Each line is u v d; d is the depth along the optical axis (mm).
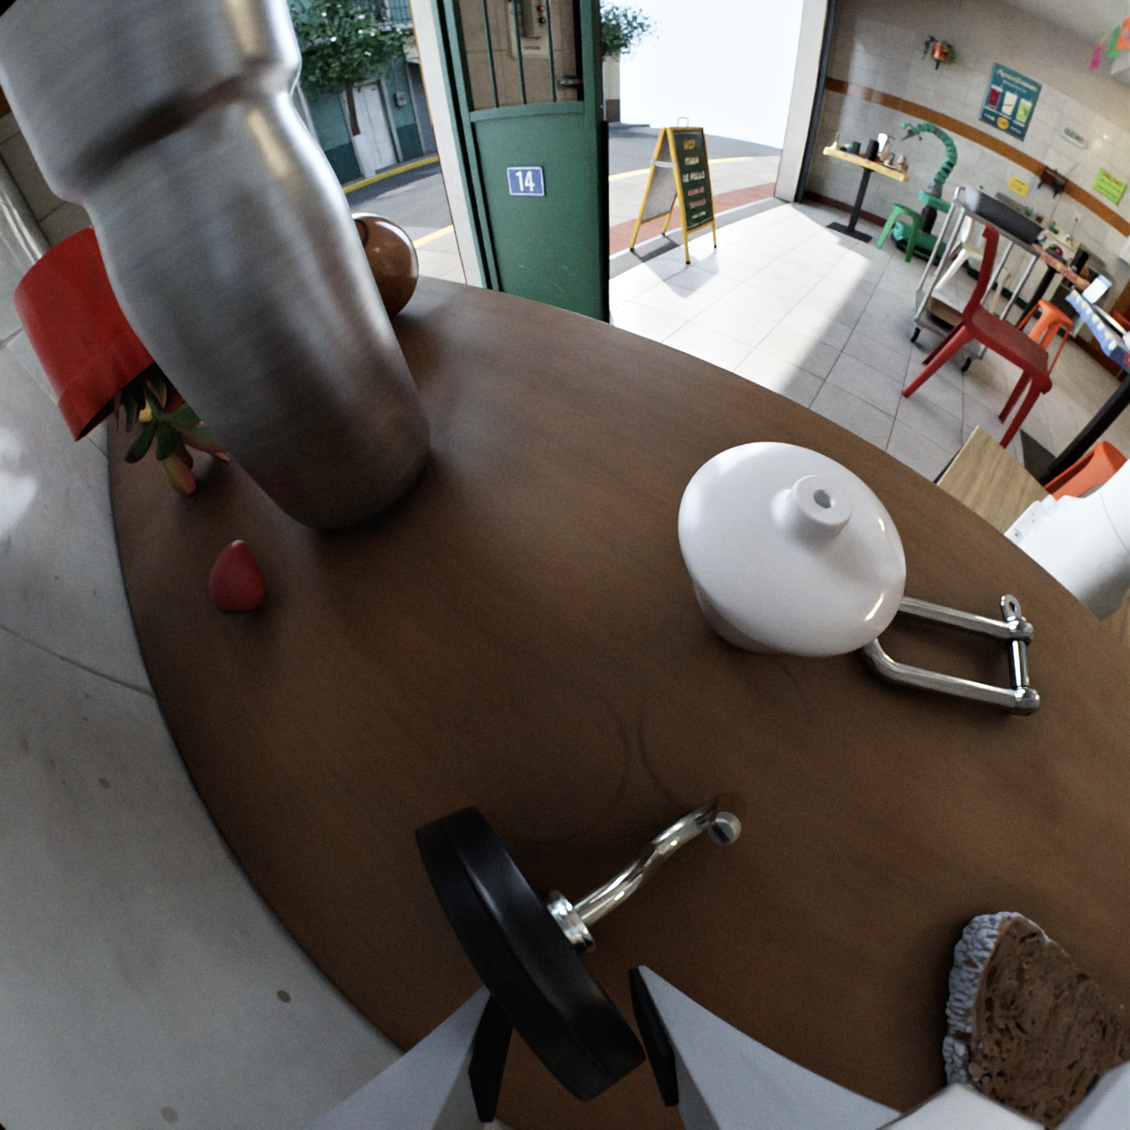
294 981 69
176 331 62
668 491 158
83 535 134
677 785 108
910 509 151
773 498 88
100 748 74
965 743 103
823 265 2116
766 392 188
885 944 76
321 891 91
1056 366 1794
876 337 1646
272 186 54
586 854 99
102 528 159
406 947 85
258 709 119
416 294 262
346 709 120
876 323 1727
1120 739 87
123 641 124
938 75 1299
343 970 78
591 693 122
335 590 142
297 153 55
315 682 125
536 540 149
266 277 66
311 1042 52
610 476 162
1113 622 295
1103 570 227
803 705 116
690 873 95
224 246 54
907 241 2534
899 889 84
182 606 140
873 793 101
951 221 2444
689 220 1824
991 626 111
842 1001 69
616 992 79
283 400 91
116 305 88
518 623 134
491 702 121
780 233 2430
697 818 95
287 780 108
